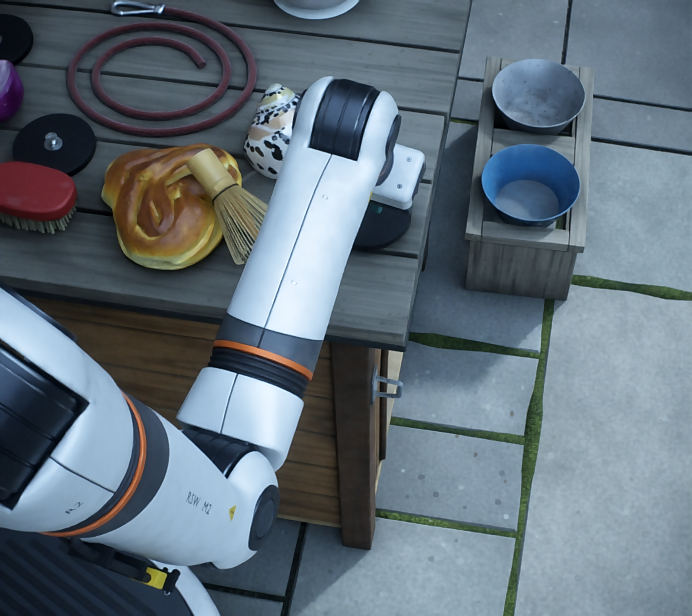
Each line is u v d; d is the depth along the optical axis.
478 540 1.745
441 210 2.052
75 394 0.614
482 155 1.920
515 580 1.714
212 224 1.213
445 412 1.854
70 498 0.602
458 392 1.872
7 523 0.598
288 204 0.925
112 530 0.686
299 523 1.761
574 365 1.895
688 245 2.013
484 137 1.940
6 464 0.551
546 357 1.905
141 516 0.697
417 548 1.739
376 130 0.939
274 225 0.925
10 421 0.545
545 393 1.869
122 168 1.237
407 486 1.790
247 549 0.863
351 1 1.418
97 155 1.301
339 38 1.397
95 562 0.709
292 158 0.945
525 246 1.847
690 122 2.154
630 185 2.079
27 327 0.549
